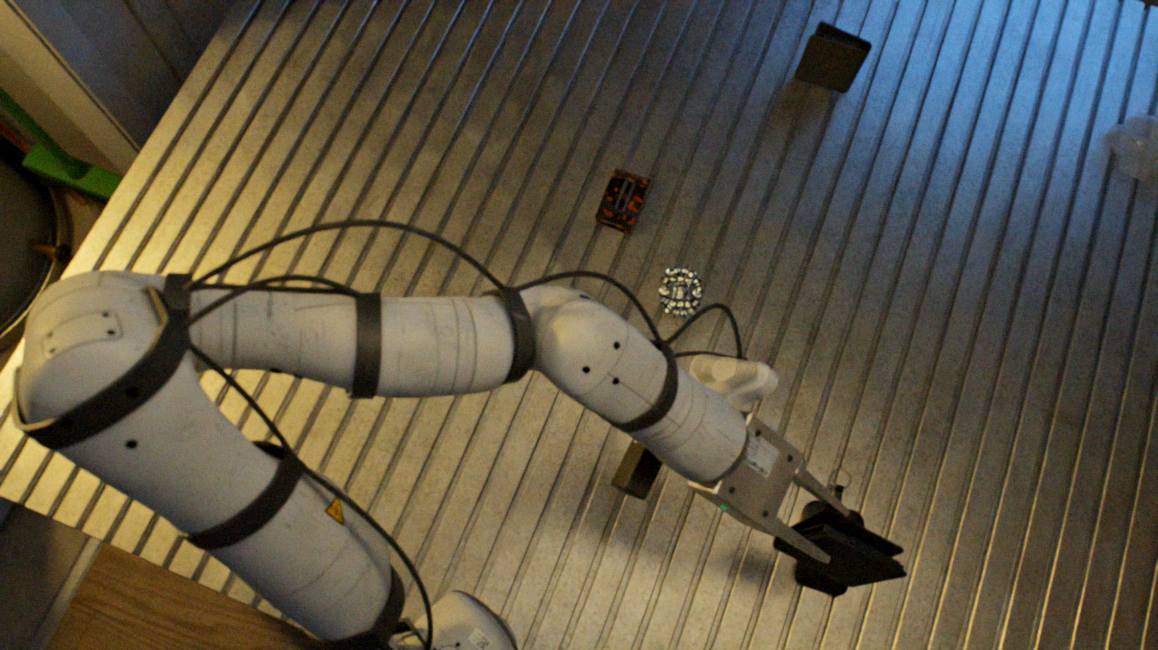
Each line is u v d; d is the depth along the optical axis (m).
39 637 1.860
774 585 1.117
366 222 0.576
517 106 1.323
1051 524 1.148
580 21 1.372
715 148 1.308
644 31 1.369
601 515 1.139
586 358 0.640
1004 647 1.099
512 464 1.157
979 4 1.413
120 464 0.525
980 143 1.321
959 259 1.261
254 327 0.593
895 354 1.215
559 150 1.301
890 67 1.359
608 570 1.118
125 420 0.508
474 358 0.620
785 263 1.254
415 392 0.618
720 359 0.795
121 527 1.121
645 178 1.282
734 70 1.351
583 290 1.234
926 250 1.265
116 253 1.236
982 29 1.384
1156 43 1.384
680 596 1.110
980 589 1.120
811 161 1.319
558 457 1.161
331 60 1.341
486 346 0.623
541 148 1.315
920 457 1.171
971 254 1.264
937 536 1.140
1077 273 1.259
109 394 0.493
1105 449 1.181
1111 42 1.391
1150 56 1.376
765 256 1.256
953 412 1.204
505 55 1.350
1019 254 1.266
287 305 0.596
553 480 1.151
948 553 1.145
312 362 0.600
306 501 0.615
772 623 1.102
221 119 1.319
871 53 1.366
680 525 1.149
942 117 1.347
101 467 0.524
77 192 1.922
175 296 0.548
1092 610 1.115
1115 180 1.307
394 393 0.614
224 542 0.586
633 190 1.278
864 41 1.250
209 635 1.872
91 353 0.488
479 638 0.778
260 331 0.594
